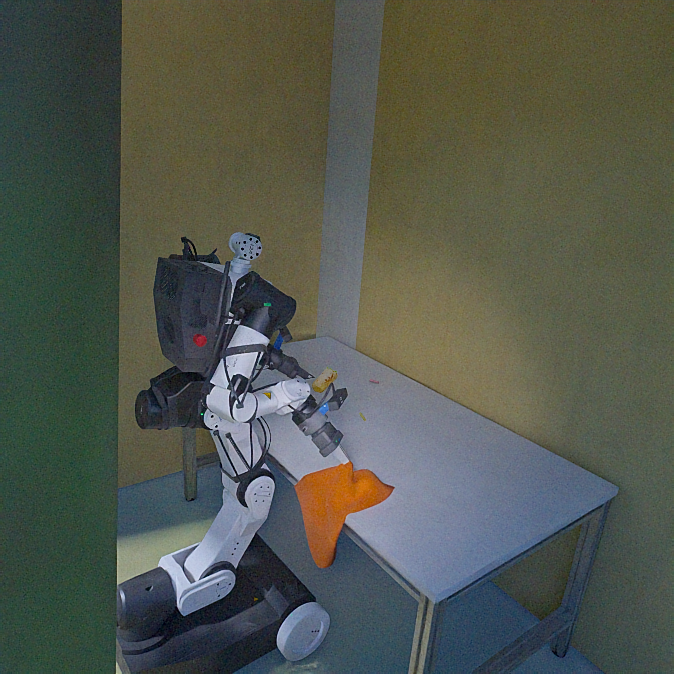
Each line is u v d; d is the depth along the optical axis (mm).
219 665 1778
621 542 1851
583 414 1898
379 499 1615
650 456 1731
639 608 1833
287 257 2943
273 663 1919
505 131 1988
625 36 1613
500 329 2133
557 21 1773
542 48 1828
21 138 144
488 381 2218
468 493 1703
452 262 2283
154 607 1737
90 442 195
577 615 1971
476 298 2207
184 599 1770
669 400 1660
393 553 1428
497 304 2127
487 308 2170
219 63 2429
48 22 142
